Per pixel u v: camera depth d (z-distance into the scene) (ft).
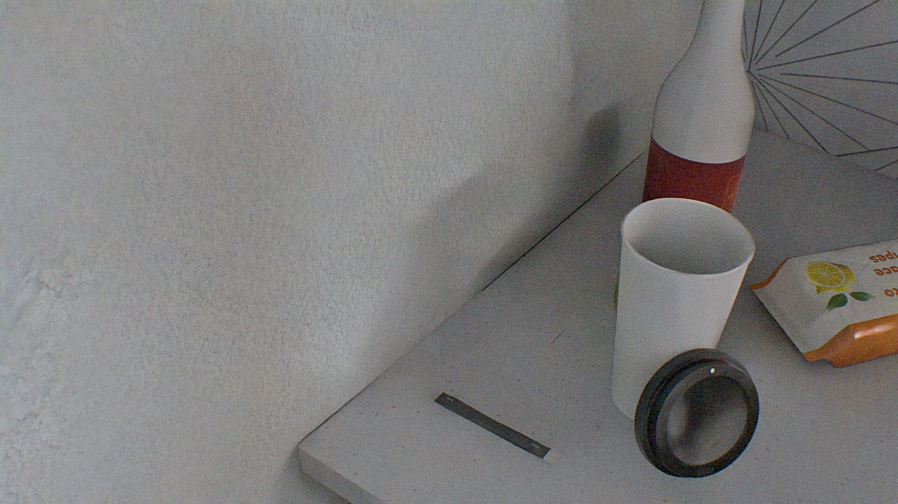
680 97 2.238
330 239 1.890
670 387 1.882
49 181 1.257
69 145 1.264
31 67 1.157
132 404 1.577
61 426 1.447
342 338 2.070
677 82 2.250
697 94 2.209
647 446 1.928
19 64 1.139
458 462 2.038
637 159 3.159
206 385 1.732
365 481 1.987
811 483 1.971
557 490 1.972
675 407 1.892
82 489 1.540
